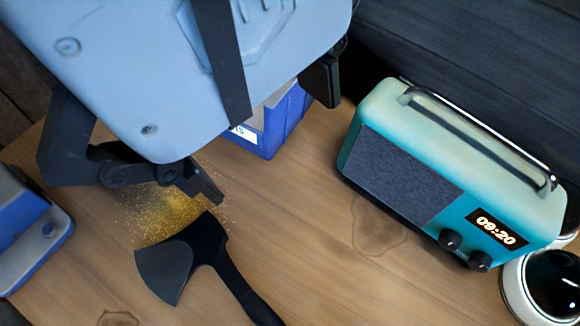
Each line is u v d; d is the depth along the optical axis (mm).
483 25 399
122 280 357
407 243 417
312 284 379
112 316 335
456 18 414
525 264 373
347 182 457
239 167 453
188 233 382
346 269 392
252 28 91
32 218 357
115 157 118
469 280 396
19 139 441
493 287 393
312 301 368
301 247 402
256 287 371
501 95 458
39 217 370
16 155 427
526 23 364
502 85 446
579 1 314
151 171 130
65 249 367
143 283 358
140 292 353
